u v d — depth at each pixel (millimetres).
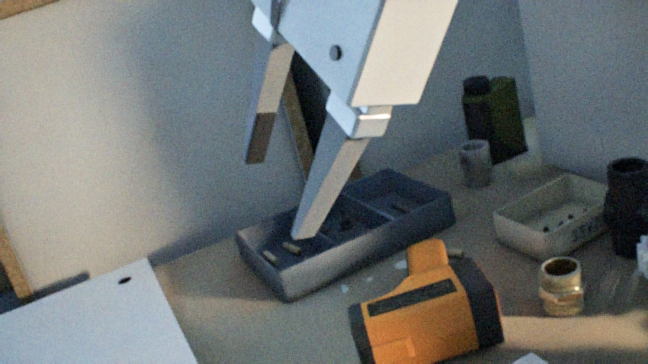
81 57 722
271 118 341
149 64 754
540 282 512
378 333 466
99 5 716
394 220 652
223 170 820
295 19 271
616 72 611
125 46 738
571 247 575
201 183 813
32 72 705
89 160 754
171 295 694
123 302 625
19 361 562
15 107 707
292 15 273
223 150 814
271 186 850
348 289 621
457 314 466
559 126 723
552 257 567
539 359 435
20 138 717
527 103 975
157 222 803
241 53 793
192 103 785
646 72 575
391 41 236
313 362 528
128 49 741
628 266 535
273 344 566
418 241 671
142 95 760
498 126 790
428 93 905
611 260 551
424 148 924
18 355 573
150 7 738
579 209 640
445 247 649
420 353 470
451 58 906
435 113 917
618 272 532
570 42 656
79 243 772
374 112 258
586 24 625
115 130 757
